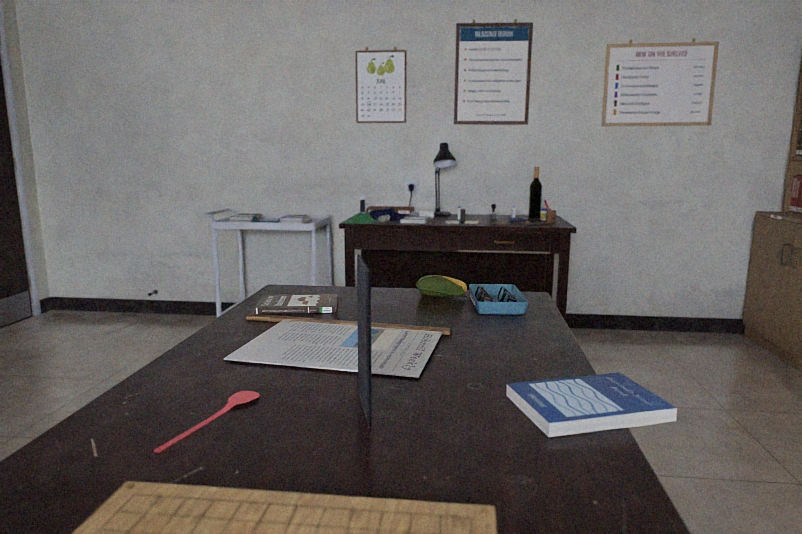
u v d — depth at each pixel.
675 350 3.391
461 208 3.386
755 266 3.486
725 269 3.647
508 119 3.605
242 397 0.935
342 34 3.621
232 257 3.984
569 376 1.044
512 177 3.678
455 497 0.676
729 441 2.318
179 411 0.897
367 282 0.804
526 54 3.521
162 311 4.111
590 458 0.763
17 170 3.849
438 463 0.750
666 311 3.737
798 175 3.359
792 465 2.141
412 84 3.634
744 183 3.537
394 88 3.643
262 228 3.393
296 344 1.191
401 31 3.580
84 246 4.087
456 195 3.738
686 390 2.817
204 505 0.629
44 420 2.475
